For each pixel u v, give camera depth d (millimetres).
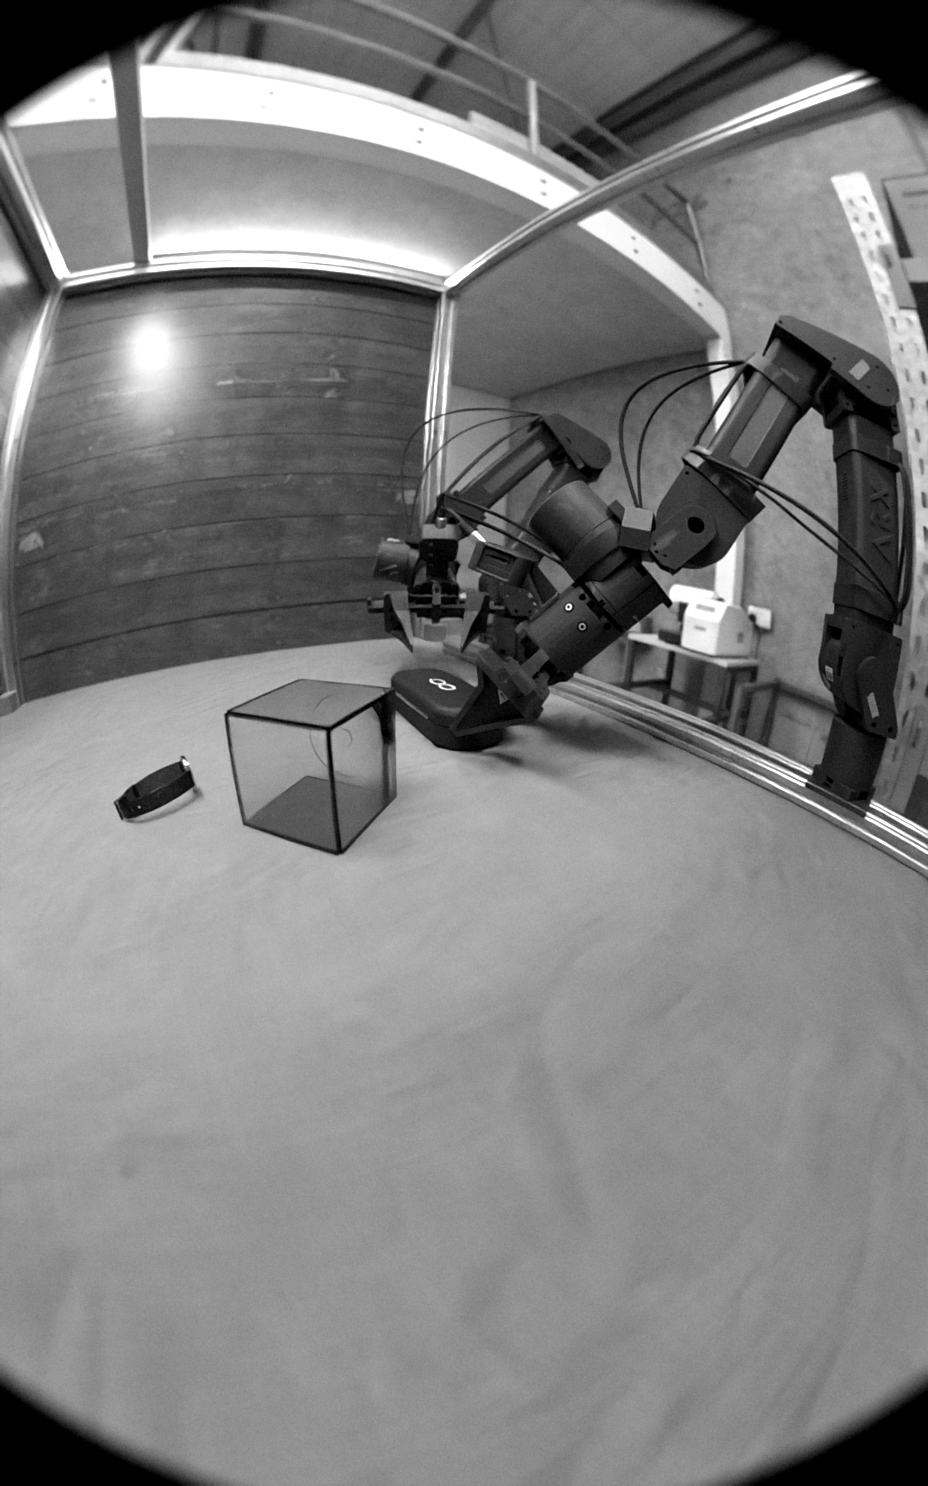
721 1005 144
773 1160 67
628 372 1621
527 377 2027
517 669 292
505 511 2820
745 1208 53
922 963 121
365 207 459
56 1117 54
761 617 1498
